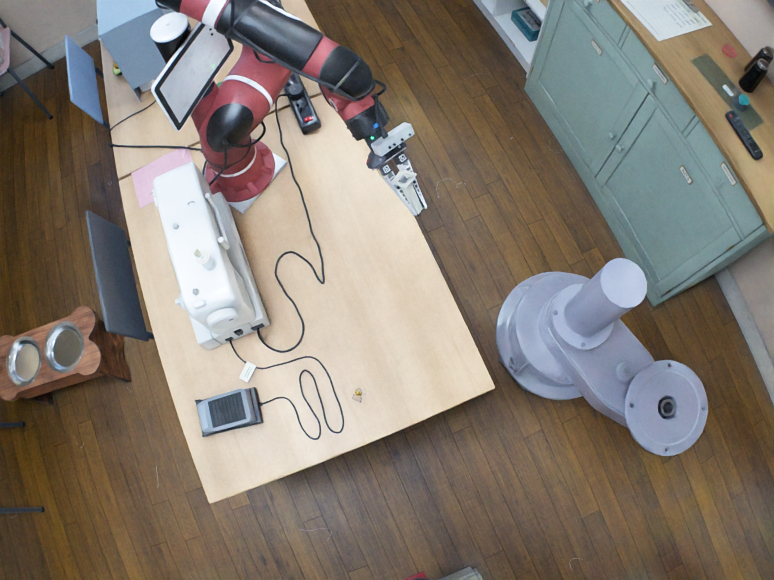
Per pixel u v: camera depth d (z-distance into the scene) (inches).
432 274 55.55
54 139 96.57
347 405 51.77
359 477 77.23
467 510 75.52
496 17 98.18
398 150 44.90
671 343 82.26
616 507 74.83
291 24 34.18
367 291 55.11
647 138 68.31
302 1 67.67
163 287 55.56
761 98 55.50
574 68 77.96
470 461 77.68
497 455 77.86
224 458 50.27
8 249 89.27
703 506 74.01
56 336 71.25
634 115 68.75
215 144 47.05
